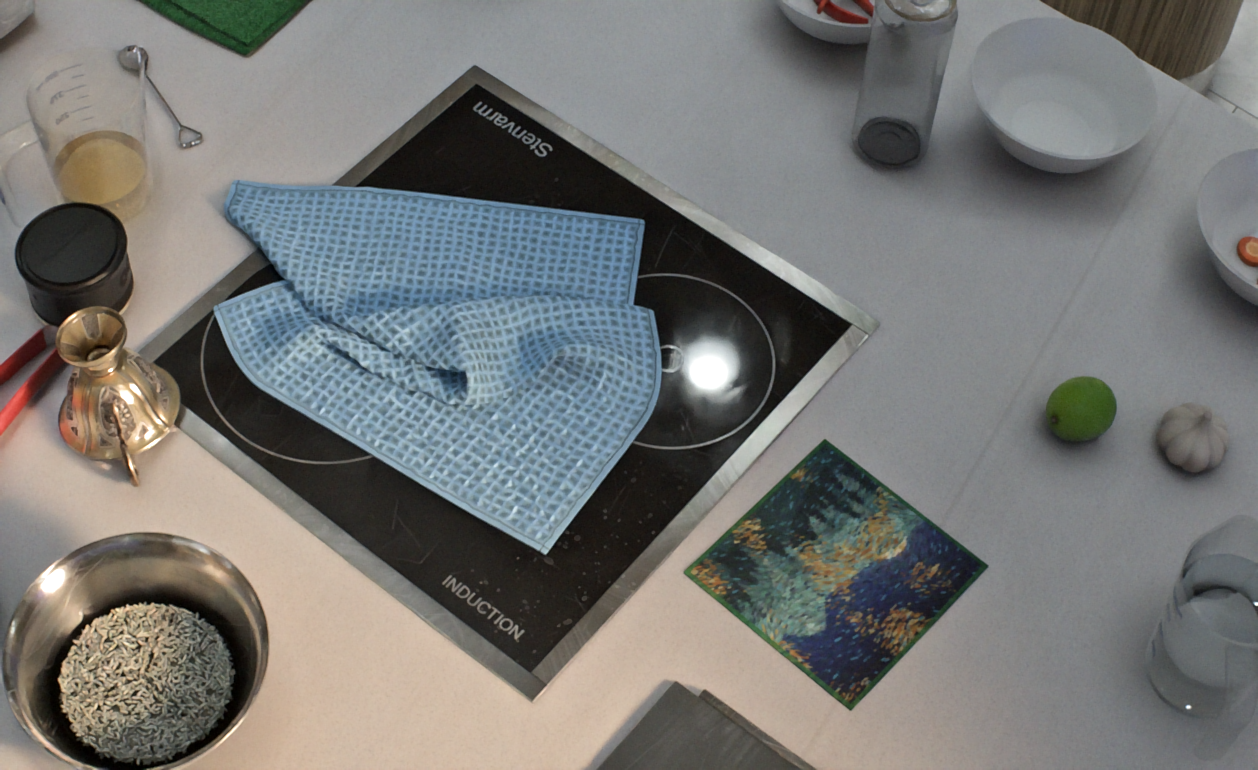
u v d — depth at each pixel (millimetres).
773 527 1461
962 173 1668
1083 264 1618
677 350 1546
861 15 1759
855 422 1519
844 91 1715
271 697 1366
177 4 1726
